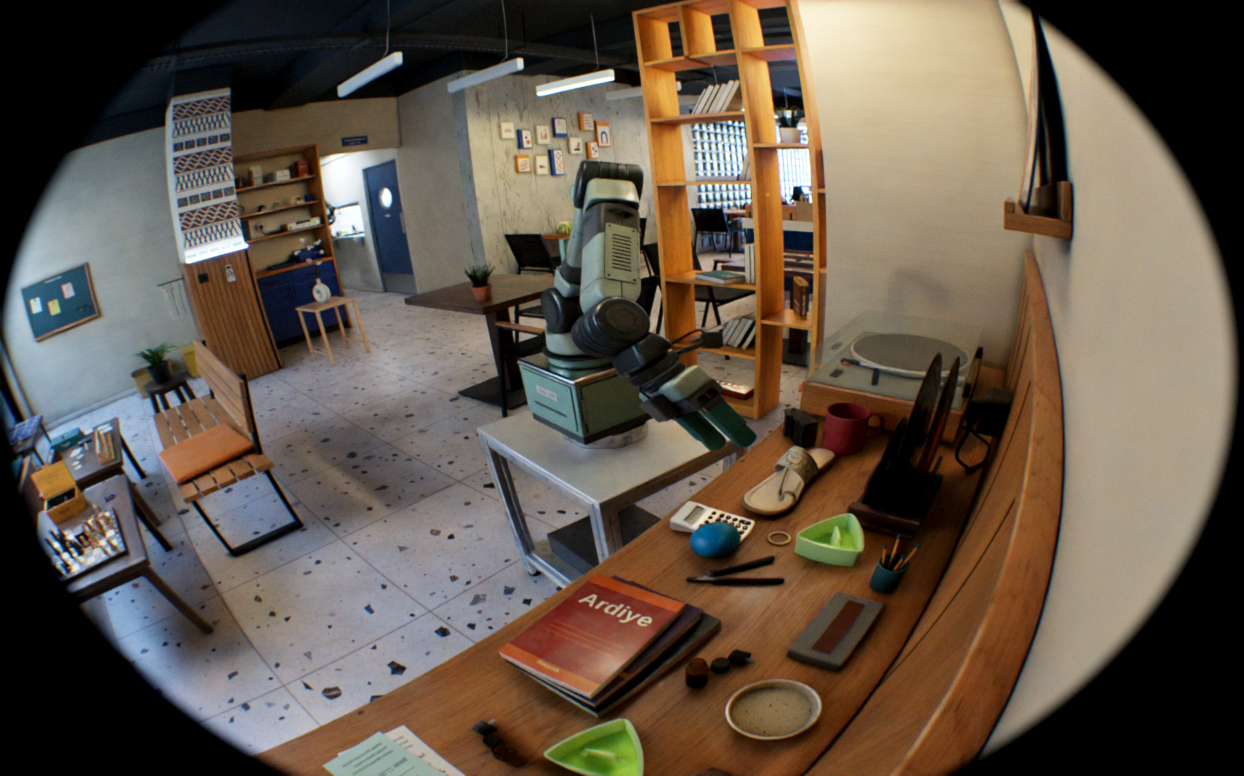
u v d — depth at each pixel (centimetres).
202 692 88.7
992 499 43.6
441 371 353.6
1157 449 10.3
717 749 38.3
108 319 320.5
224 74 255.0
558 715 44.8
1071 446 24.2
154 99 258.4
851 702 42.1
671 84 218.8
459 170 465.0
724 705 45.0
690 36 183.1
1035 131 36.4
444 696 47.1
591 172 75.5
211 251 314.5
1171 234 10.5
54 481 113.7
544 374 112.1
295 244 454.6
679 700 46.5
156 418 203.7
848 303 157.0
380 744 37.5
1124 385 16.0
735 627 57.7
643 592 58.3
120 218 301.3
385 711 43.4
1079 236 33.1
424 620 138.7
